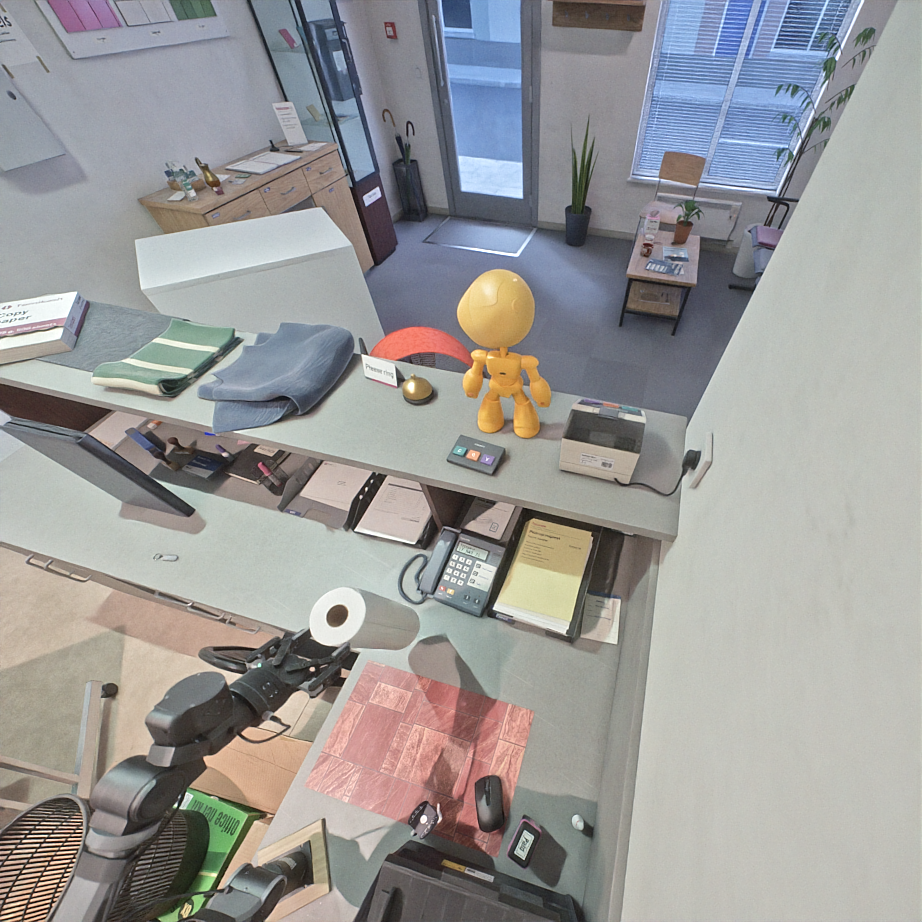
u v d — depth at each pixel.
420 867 0.536
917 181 0.296
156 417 0.945
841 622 0.261
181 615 1.763
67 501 1.214
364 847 0.761
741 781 0.333
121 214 2.130
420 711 0.898
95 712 1.465
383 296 3.416
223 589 1.059
